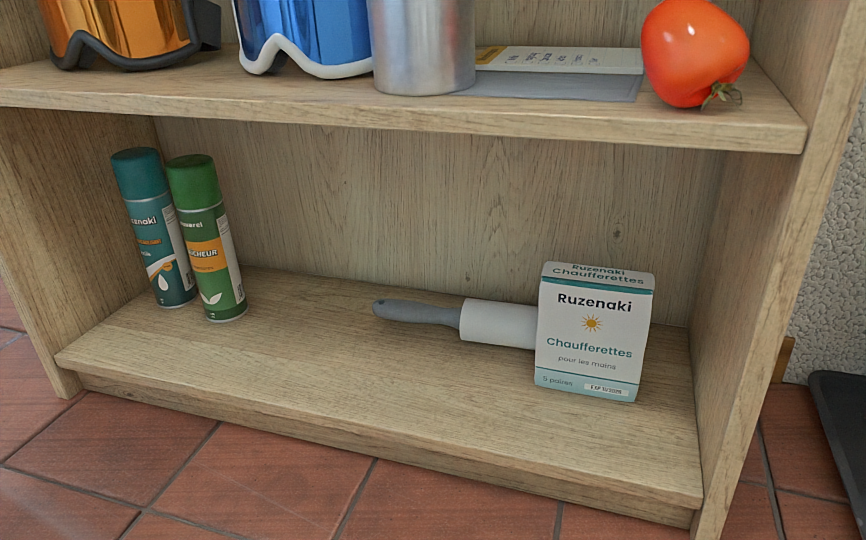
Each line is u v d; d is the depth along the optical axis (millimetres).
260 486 619
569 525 564
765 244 410
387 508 588
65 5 541
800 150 350
